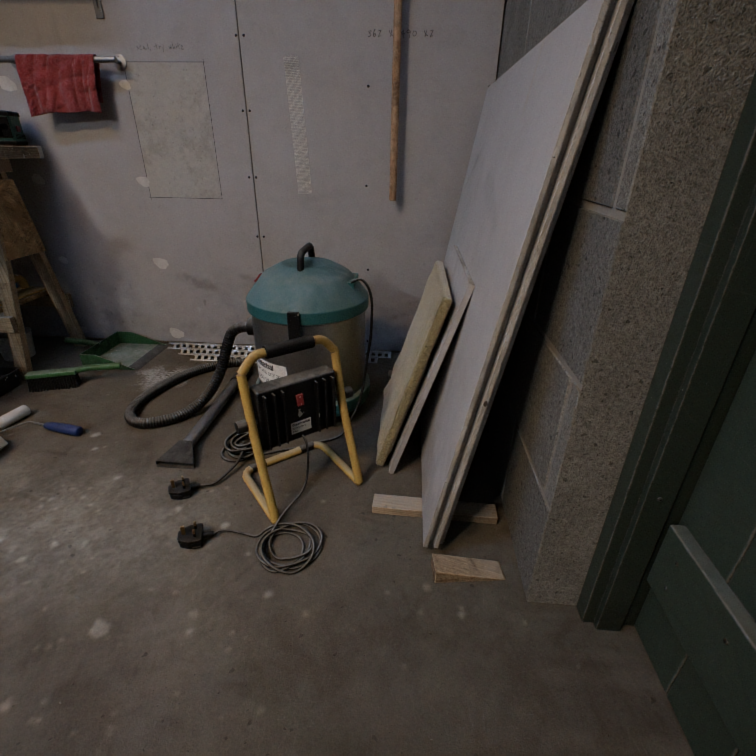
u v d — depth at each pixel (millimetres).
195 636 742
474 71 1342
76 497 1032
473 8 1274
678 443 582
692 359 538
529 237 606
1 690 665
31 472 1109
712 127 459
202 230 1623
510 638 746
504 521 983
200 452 1191
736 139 454
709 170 476
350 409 1289
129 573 850
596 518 707
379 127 1429
